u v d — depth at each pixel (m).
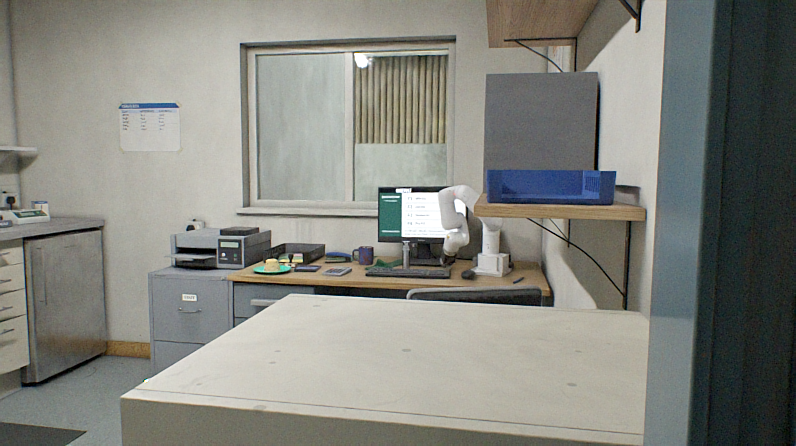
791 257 0.241
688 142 0.286
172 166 3.384
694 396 0.254
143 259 3.480
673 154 0.322
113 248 3.512
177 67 3.318
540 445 0.479
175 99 3.340
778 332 0.245
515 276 2.594
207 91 3.297
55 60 3.466
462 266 2.848
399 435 0.502
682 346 0.284
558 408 0.535
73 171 3.515
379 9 3.064
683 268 0.288
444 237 2.878
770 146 0.240
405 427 0.500
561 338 0.756
